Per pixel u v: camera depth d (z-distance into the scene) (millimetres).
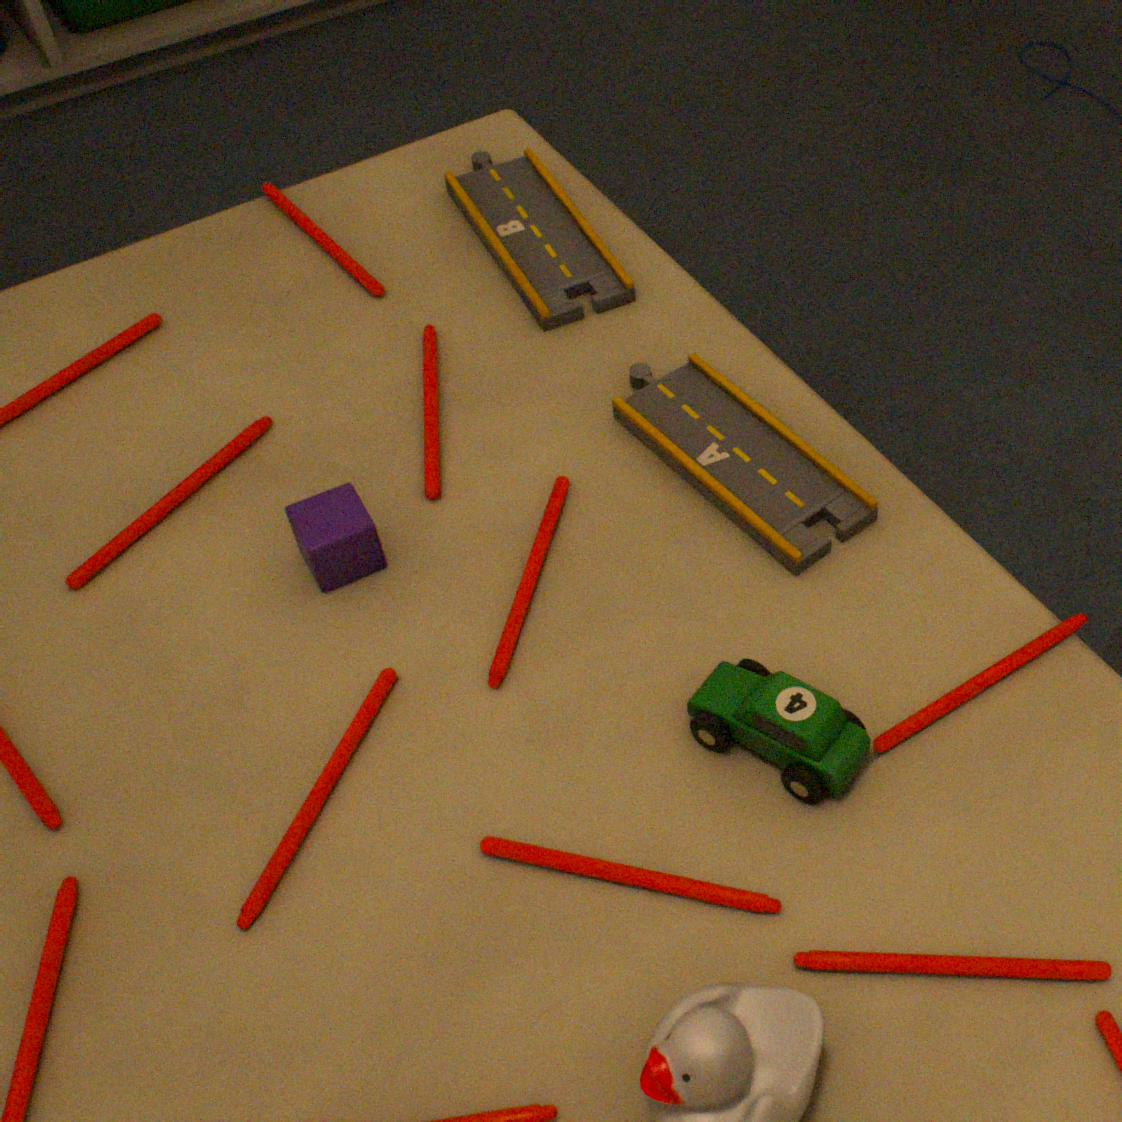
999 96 2188
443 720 814
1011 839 790
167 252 1052
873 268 1906
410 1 2246
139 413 948
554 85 2126
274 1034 695
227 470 922
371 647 842
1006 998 732
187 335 998
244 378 976
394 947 727
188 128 1999
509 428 963
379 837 765
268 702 814
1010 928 756
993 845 787
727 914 751
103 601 850
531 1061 695
